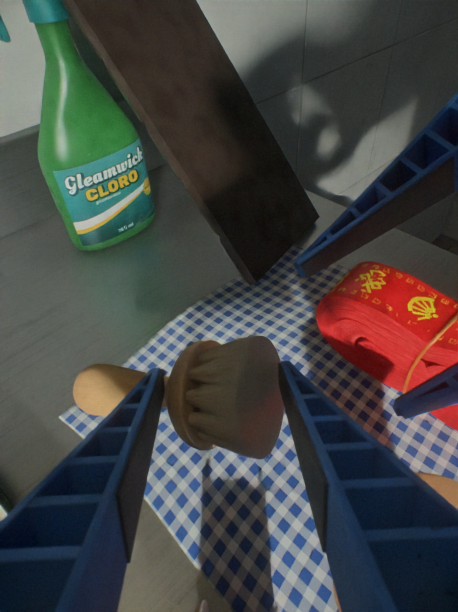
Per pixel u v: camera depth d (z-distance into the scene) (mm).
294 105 738
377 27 787
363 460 110
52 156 369
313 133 818
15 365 345
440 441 273
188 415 168
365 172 1052
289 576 225
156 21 354
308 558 230
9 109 434
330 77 767
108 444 126
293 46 664
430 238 1760
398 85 947
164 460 276
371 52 814
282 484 260
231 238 363
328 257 190
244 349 160
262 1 581
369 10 747
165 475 269
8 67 415
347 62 779
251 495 256
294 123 763
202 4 522
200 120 366
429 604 85
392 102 967
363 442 112
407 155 184
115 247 453
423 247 416
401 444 273
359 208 188
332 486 95
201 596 222
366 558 75
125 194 426
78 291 406
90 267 431
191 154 351
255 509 250
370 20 763
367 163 1035
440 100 1139
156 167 580
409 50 904
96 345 354
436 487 162
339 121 858
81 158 377
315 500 109
